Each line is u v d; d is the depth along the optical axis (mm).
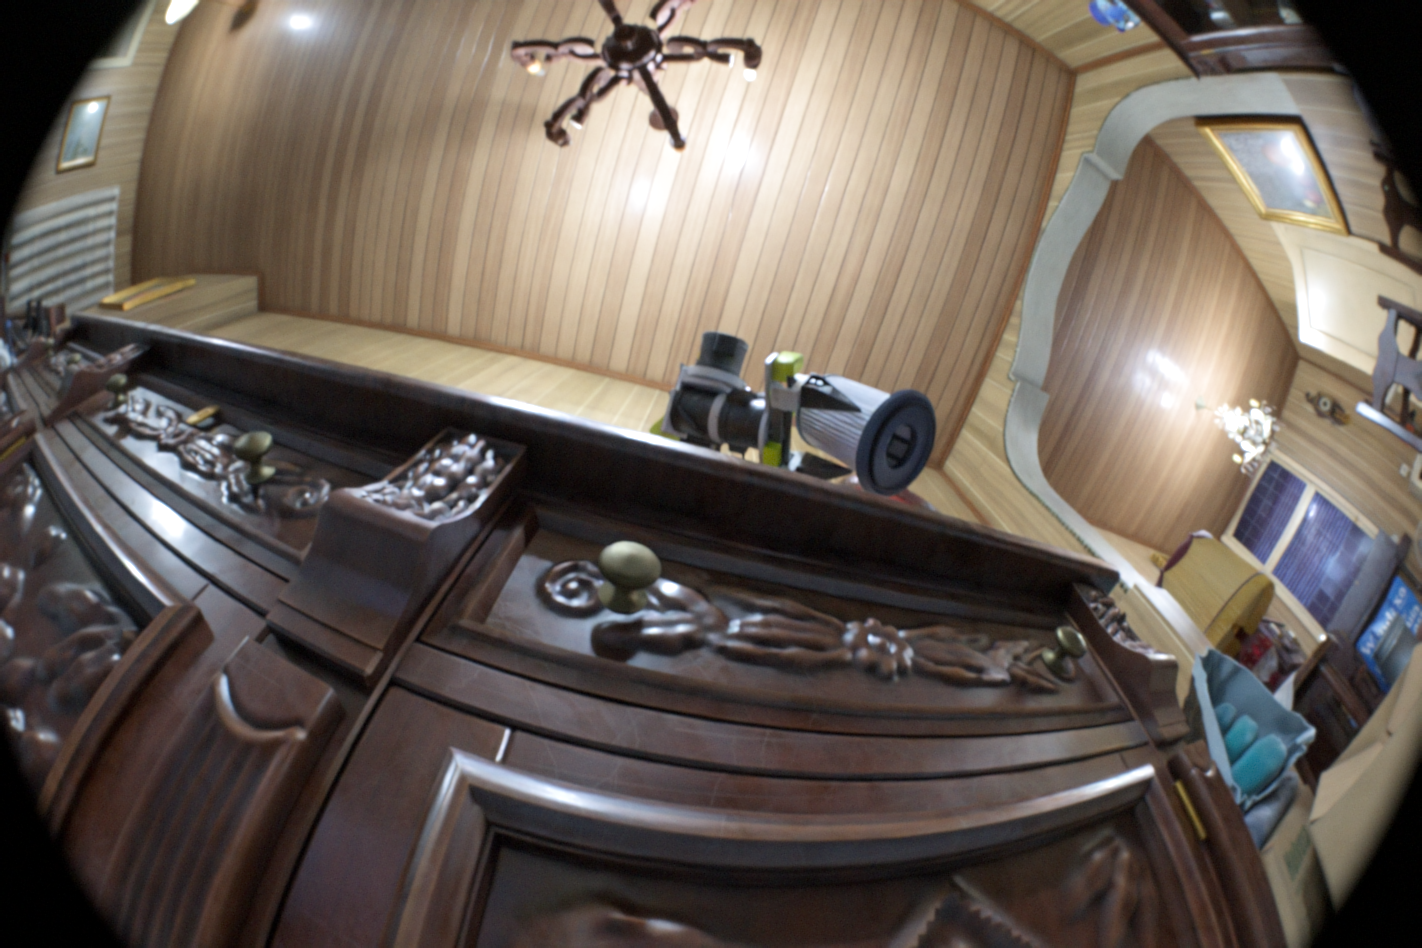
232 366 272
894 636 282
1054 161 1476
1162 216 1485
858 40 1312
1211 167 1006
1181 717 222
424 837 98
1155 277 1683
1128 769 190
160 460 176
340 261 1772
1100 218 1589
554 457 320
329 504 176
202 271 1594
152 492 148
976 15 1131
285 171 1425
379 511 185
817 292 1936
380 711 139
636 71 916
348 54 1127
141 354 227
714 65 1420
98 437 132
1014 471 1715
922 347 2037
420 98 1384
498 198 1705
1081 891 117
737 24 1306
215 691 87
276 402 293
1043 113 1360
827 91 1465
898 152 1587
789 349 2071
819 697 217
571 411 1647
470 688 168
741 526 346
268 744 88
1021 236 1716
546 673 191
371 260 1794
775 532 348
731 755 178
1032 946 96
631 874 127
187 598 114
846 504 337
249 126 1168
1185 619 851
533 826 120
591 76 864
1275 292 1354
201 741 69
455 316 1979
